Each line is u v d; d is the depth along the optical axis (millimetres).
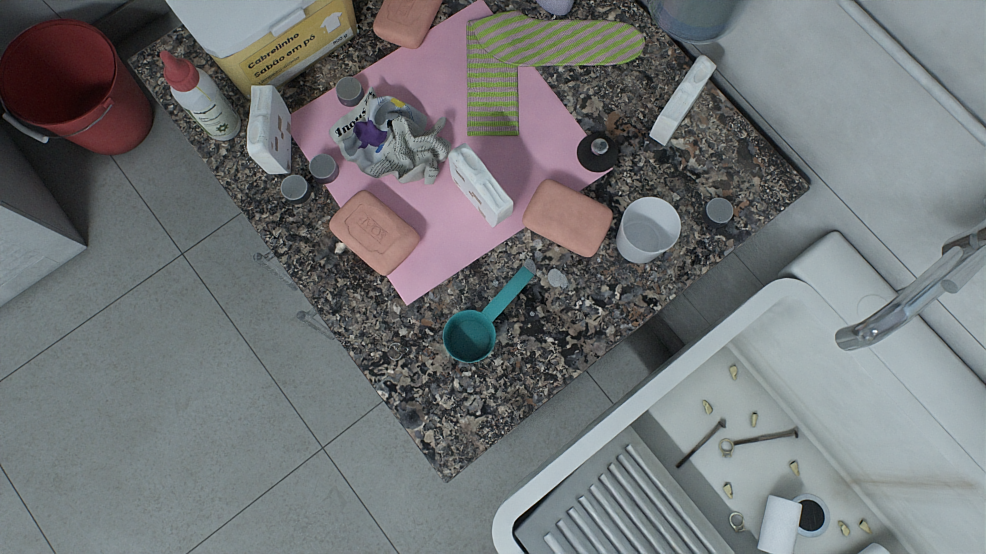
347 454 1607
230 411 1628
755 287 1105
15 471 1599
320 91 822
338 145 805
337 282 772
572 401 1633
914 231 728
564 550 779
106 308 1682
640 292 769
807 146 781
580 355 754
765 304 807
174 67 679
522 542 762
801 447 1006
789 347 901
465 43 834
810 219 865
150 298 1687
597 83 824
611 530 833
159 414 1627
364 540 1566
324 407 1630
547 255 778
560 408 1630
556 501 821
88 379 1645
